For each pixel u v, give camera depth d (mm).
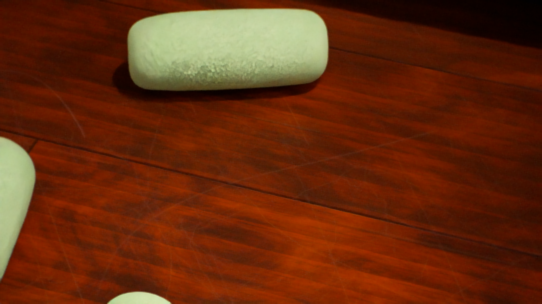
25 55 663
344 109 634
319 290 550
